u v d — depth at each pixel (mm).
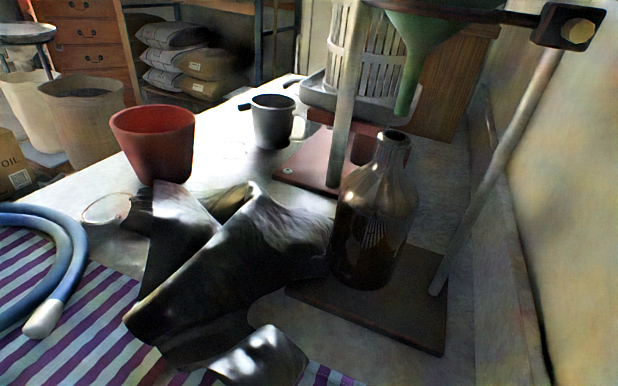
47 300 288
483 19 185
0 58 1635
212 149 584
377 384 278
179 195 402
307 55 1242
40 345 270
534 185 340
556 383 206
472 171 599
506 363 243
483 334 304
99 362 266
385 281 339
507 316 266
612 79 254
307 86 505
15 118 1819
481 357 292
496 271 322
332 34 452
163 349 278
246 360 244
